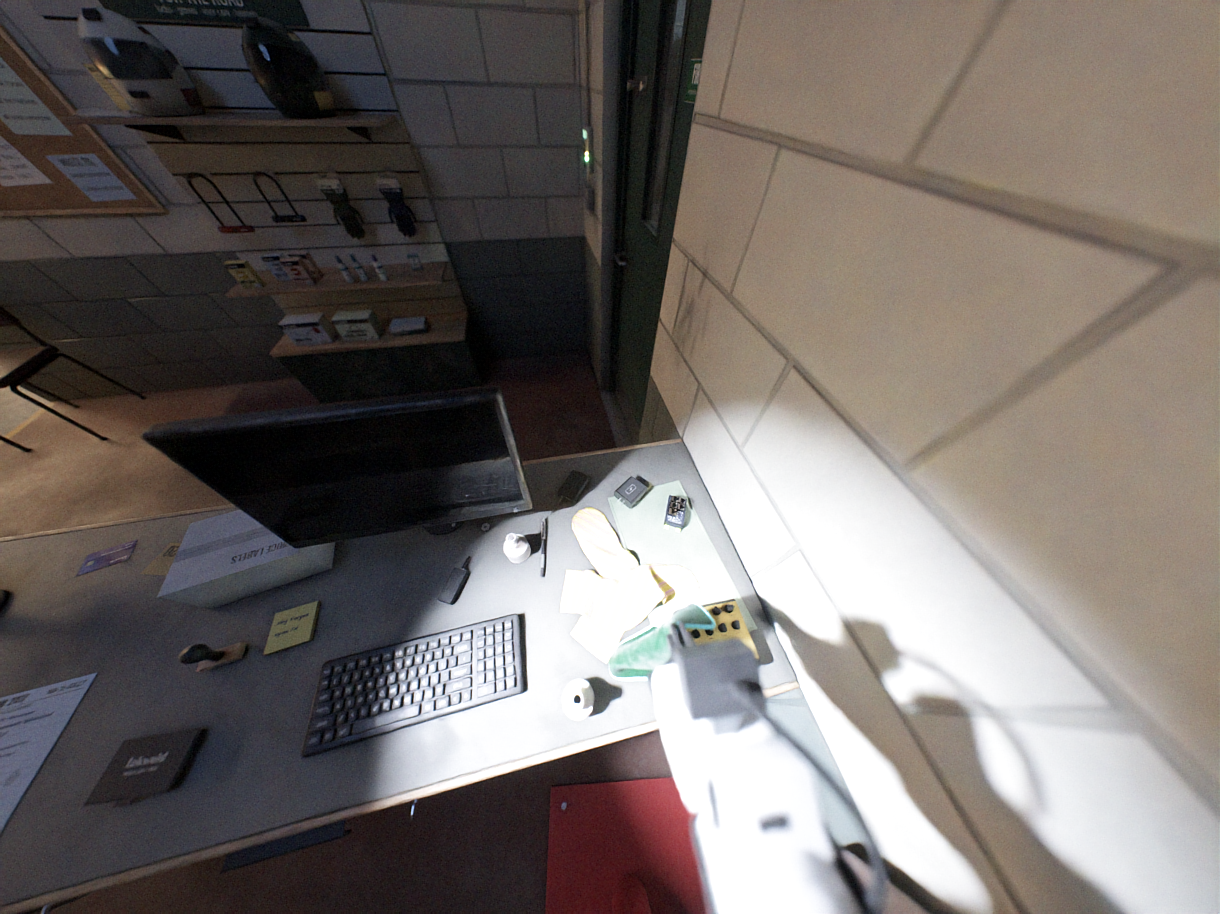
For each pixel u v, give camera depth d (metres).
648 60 1.060
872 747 0.445
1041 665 0.265
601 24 1.148
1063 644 0.254
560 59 1.533
